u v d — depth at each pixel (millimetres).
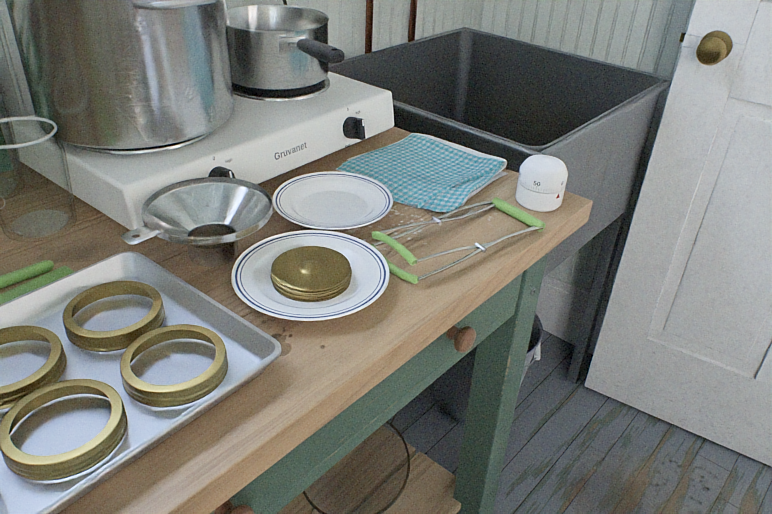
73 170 767
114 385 555
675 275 1527
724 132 1334
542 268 941
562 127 1573
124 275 683
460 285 706
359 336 627
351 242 736
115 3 666
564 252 1297
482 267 738
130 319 629
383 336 629
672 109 1357
